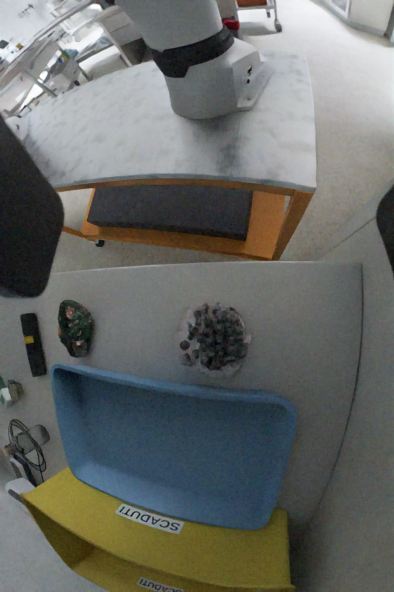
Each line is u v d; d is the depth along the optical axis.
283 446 0.165
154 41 0.154
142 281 0.252
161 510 0.196
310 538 0.151
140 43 0.772
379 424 0.121
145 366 0.250
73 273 0.286
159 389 0.195
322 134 0.953
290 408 0.161
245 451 0.210
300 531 0.178
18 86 0.637
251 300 0.217
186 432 0.231
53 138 0.412
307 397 0.196
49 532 0.176
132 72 0.350
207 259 1.152
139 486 0.237
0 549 0.135
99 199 0.988
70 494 0.203
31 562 0.145
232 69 0.199
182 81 0.225
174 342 0.240
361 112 0.849
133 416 0.252
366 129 0.853
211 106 0.268
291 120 0.253
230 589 0.152
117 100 0.354
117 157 0.341
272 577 0.084
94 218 0.991
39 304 0.309
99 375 0.216
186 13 0.108
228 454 0.216
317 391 0.193
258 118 0.269
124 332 0.258
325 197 0.968
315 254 0.375
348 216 0.931
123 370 0.258
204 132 0.294
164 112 0.317
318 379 0.194
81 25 1.573
